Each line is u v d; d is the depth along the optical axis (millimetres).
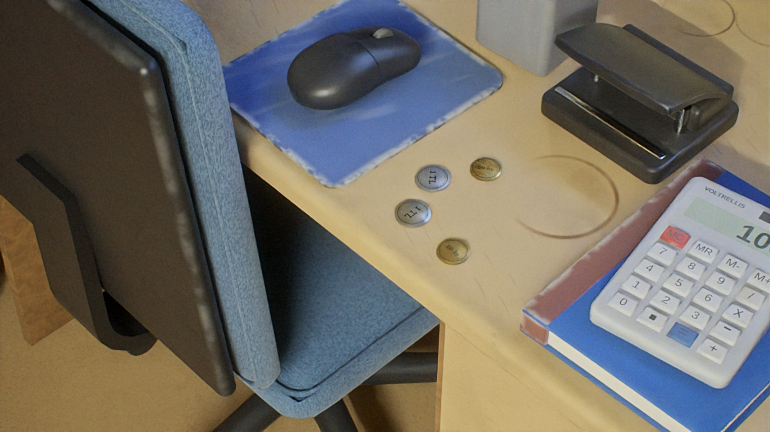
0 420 1879
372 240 1077
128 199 1181
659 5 1253
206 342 1249
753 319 979
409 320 1410
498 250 1068
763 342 986
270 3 1252
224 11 1245
